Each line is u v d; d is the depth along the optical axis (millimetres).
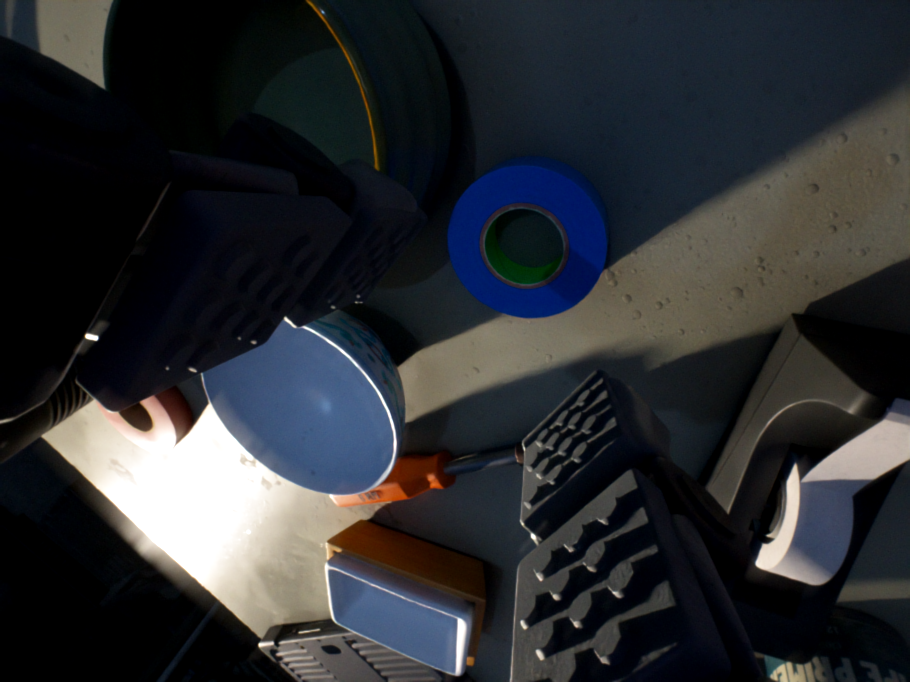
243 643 1823
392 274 273
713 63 179
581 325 250
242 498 451
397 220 61
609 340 248
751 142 187
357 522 391
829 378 172
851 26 162
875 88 167
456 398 302
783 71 173
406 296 277
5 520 3321
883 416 156
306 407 319
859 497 202
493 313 264
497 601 394
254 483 431
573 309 247
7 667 5026
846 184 183
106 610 2879
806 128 179
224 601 587
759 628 227
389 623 396
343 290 64
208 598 1924
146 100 198
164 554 2794
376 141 156
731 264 211
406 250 263
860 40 163
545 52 196
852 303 202
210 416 403
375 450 294
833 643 265
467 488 339
